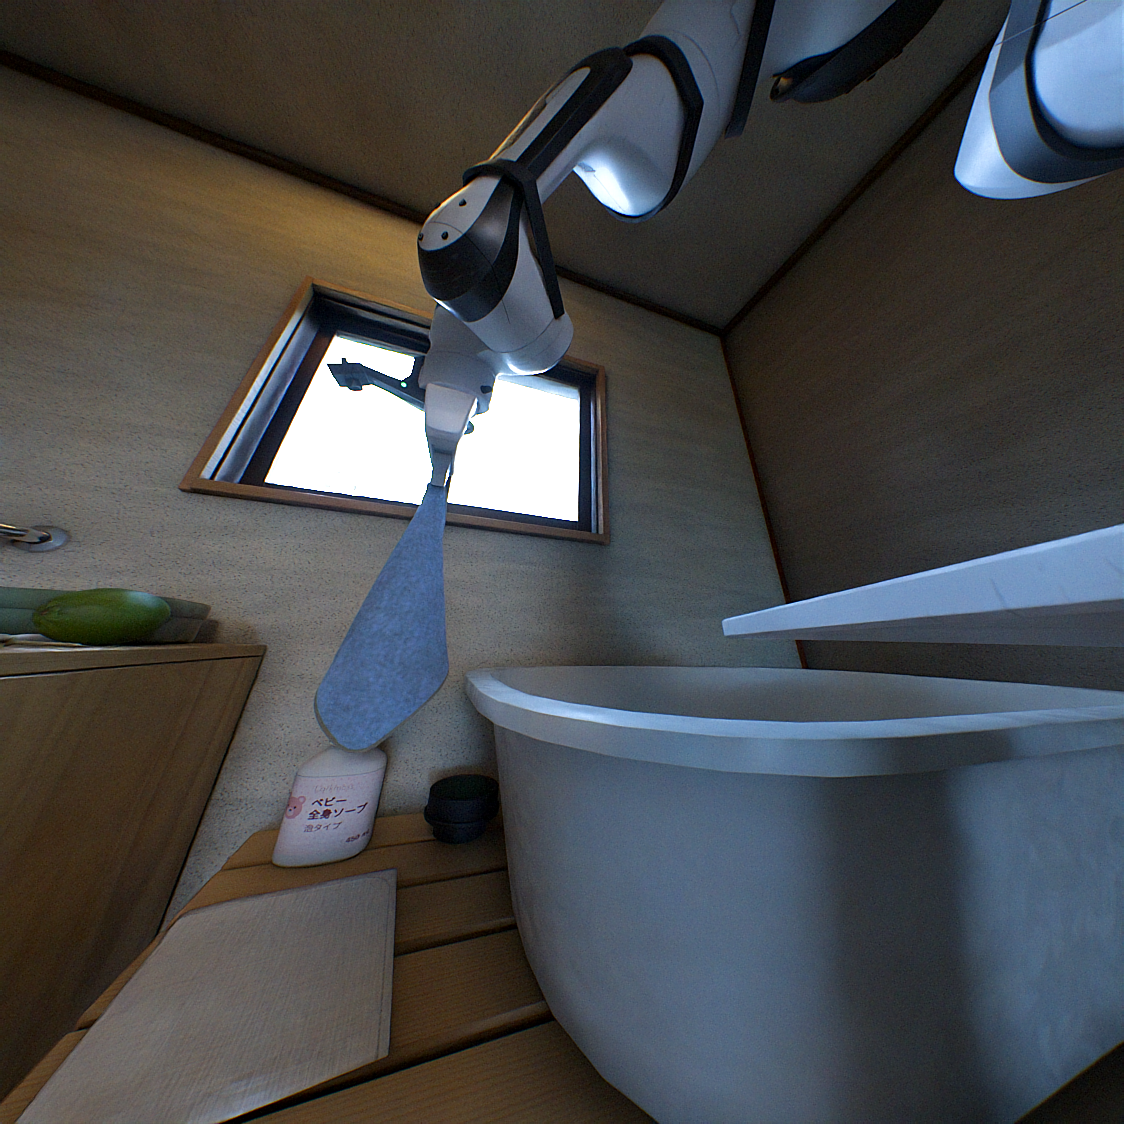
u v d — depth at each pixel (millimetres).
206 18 616
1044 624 54
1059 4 130
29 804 195
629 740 136
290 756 413
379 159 791
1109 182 474
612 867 161
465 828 346
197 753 338
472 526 598
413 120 731
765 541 851
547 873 187
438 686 319
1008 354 537
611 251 963
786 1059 130
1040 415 496
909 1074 131
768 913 138
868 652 641
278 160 787
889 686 513
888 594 65
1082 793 202
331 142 766
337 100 706
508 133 745
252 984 199
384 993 194
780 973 135
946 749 136
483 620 551
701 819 148
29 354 487
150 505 465
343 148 775
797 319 920
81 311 533
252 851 329
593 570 655
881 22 255
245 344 601
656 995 145
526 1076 164
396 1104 153
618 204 341
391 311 740
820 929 136
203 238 657
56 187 599
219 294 622
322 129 747
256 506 507
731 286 1047
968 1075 138
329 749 361
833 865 141
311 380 675
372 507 543
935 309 636
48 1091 151
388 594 324
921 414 628
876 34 260
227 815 378
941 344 618
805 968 134
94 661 217
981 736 145
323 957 217
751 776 147
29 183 586
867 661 640
